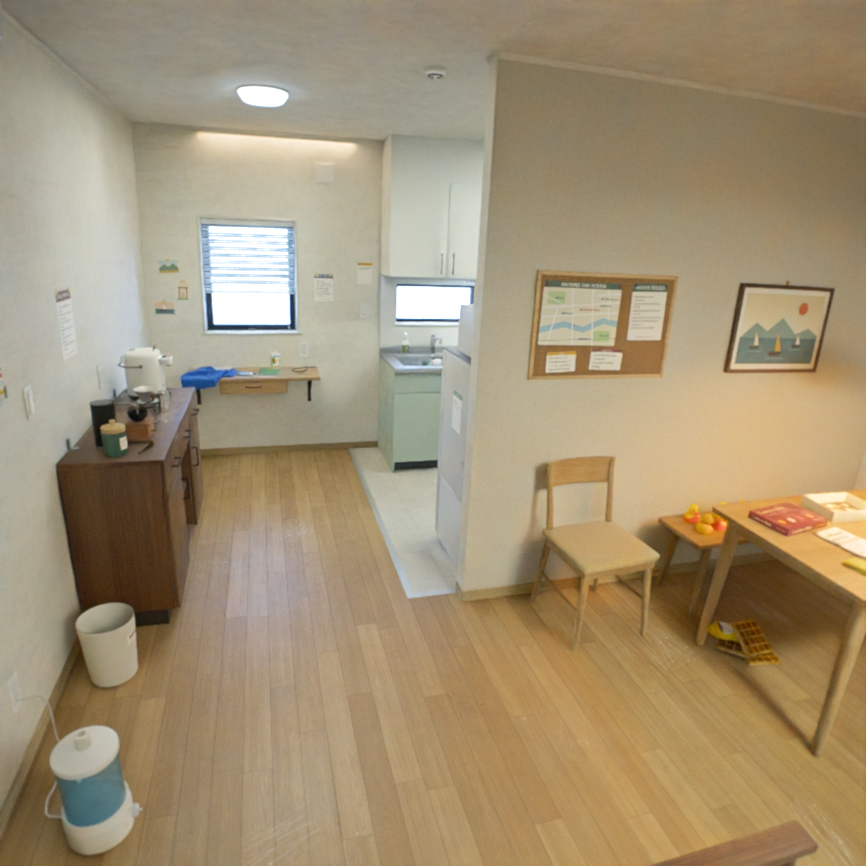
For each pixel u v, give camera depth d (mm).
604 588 3225
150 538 2583
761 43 2011
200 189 4281
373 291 4847
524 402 2804
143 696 2313
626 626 2902
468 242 4578
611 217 2637
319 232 4595
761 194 2805
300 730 2197
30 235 2216
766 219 2855
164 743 2101
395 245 4438
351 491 4325
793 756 2151
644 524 3233
